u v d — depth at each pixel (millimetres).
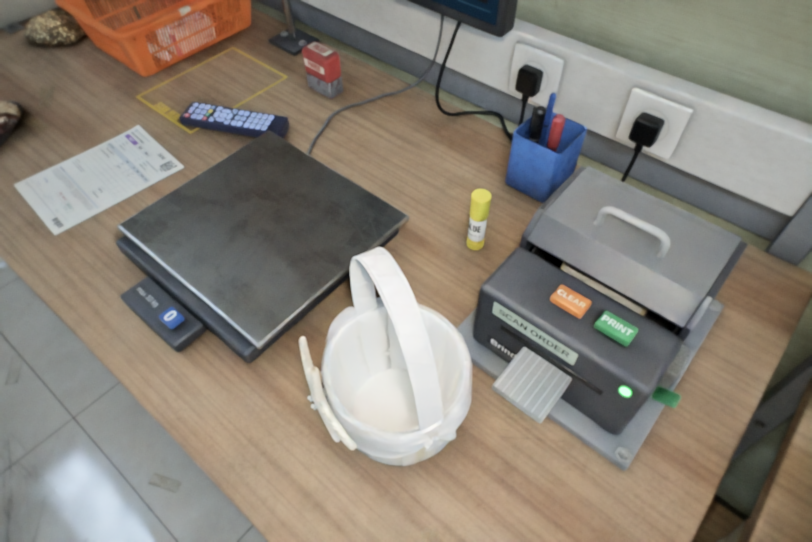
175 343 661
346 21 1088
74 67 1082
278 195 789
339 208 772
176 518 1371
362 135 945
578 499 569
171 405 639
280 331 654
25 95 1024
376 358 643
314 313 716
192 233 745
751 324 699
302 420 625
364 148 923
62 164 902
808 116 689
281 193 792
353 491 576
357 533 551
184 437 615
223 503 1391
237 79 1054
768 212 761
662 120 744
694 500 568
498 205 836
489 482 580
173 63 1084
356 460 596
